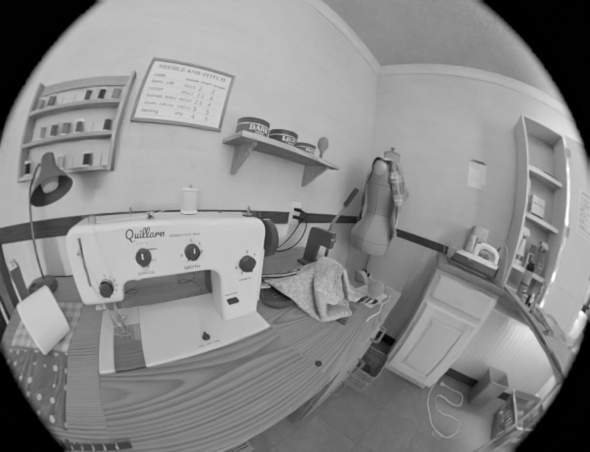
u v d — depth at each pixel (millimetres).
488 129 490
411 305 1086
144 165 387
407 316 1105
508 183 476
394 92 948
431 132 840
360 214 1080
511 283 459
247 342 315
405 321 1114
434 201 930
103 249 154
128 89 218
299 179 839
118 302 286
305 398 210
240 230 309
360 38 636
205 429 125
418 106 847
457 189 790
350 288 582
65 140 145
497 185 550
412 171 1018
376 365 895
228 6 221
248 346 305
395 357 836
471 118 566
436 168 879
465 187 743
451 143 749
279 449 415
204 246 270
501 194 537
